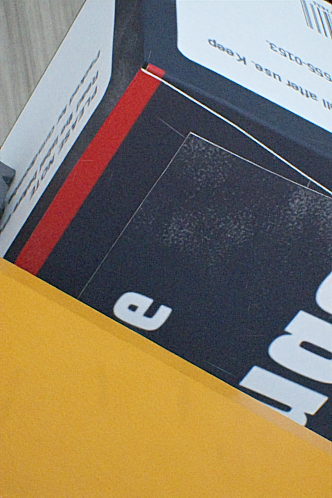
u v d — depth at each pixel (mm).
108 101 127
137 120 124
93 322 114
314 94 139
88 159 127
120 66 128
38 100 170
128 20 134
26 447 90
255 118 125
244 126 126
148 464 98
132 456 98
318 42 154
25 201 145
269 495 106
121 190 130
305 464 115
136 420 103
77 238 134
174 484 98
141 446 100
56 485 89
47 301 112
